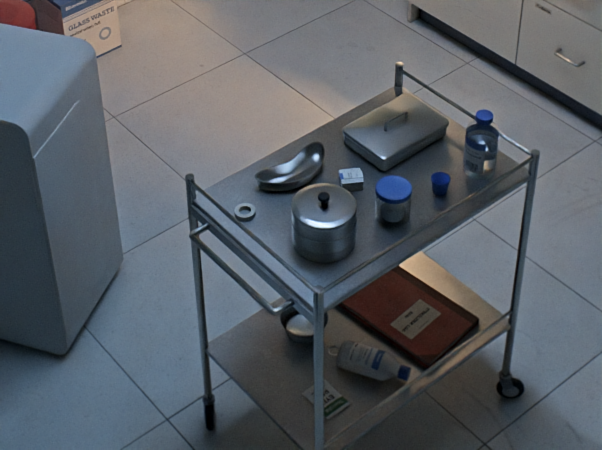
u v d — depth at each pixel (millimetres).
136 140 4213
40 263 3207
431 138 2877
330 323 3115
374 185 2783
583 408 3230
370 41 4662
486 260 3688
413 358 3011
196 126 4266
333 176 2813
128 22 4823
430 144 2888
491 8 4307
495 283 3609
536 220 3824
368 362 2941
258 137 4206
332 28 4743
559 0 4018
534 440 3152
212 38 4712
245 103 4366
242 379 2975
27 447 3182
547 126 4207
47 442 3193
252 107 4346
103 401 3297
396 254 2599
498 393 3256
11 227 3163
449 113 4283
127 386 3336
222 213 2722
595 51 3976
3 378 3373
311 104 4350
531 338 3432
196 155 4136
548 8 4074
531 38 4199
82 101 3186
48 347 3415
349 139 2873
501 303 3544
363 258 2593
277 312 2508
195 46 4671
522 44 4249
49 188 3088
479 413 3227
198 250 2857
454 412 3232
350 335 3080
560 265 3661
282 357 3028
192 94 4420
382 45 4638
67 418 3255
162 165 4099
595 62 3995
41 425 3238
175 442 3181
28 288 3289
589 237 3755
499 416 3217
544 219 3827
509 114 4268
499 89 4388
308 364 3007
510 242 3748
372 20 4781
